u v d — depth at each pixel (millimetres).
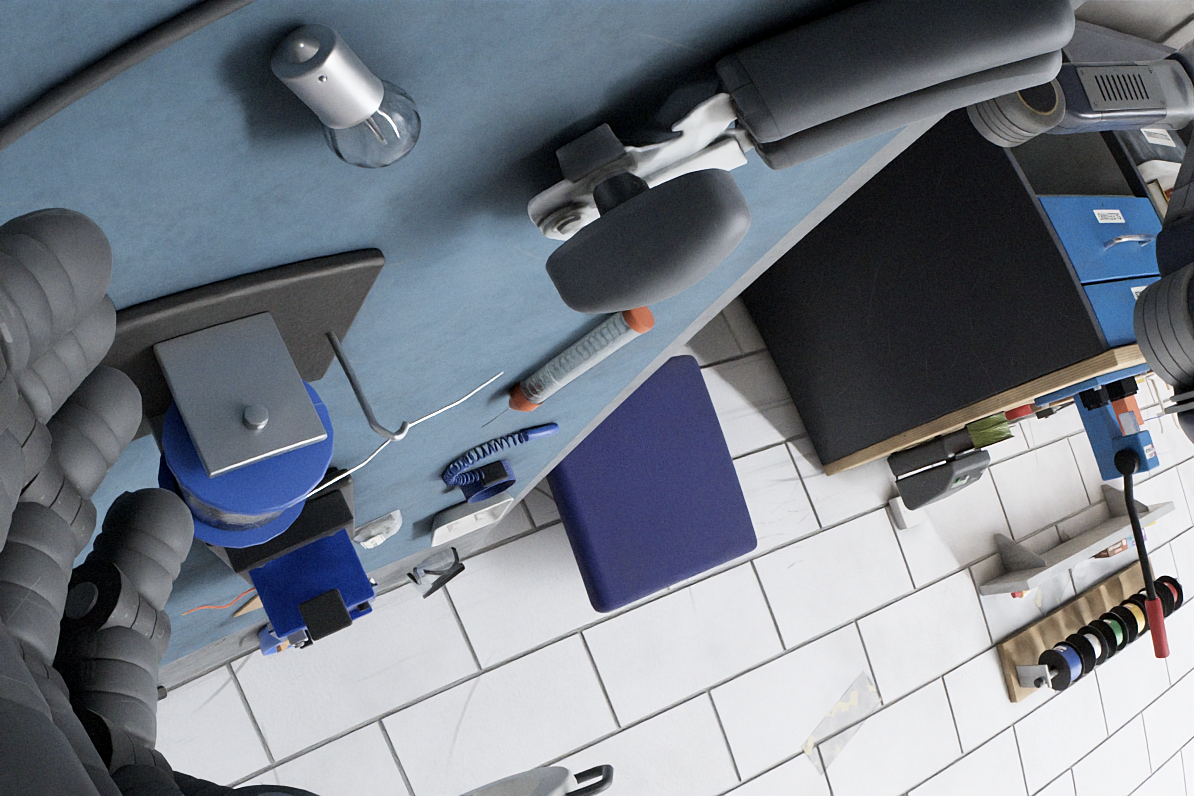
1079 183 786
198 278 200
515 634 1415
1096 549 1381
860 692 1509
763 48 142
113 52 99
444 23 122
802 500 1448
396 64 133
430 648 1402
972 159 703
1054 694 1589
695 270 189
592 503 1224
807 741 1506
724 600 1452
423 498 697
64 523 92
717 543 1340
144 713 106
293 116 142
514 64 144
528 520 1401
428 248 236
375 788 1419
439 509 787
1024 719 1575
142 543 110
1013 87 128
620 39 140
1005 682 1557
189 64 112
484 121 168
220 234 182
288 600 512
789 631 1475
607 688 1445
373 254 221
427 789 1429
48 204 137
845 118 158
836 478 1452
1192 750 1685
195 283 202
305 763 1400
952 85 135
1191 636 1642
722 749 1485
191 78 116
